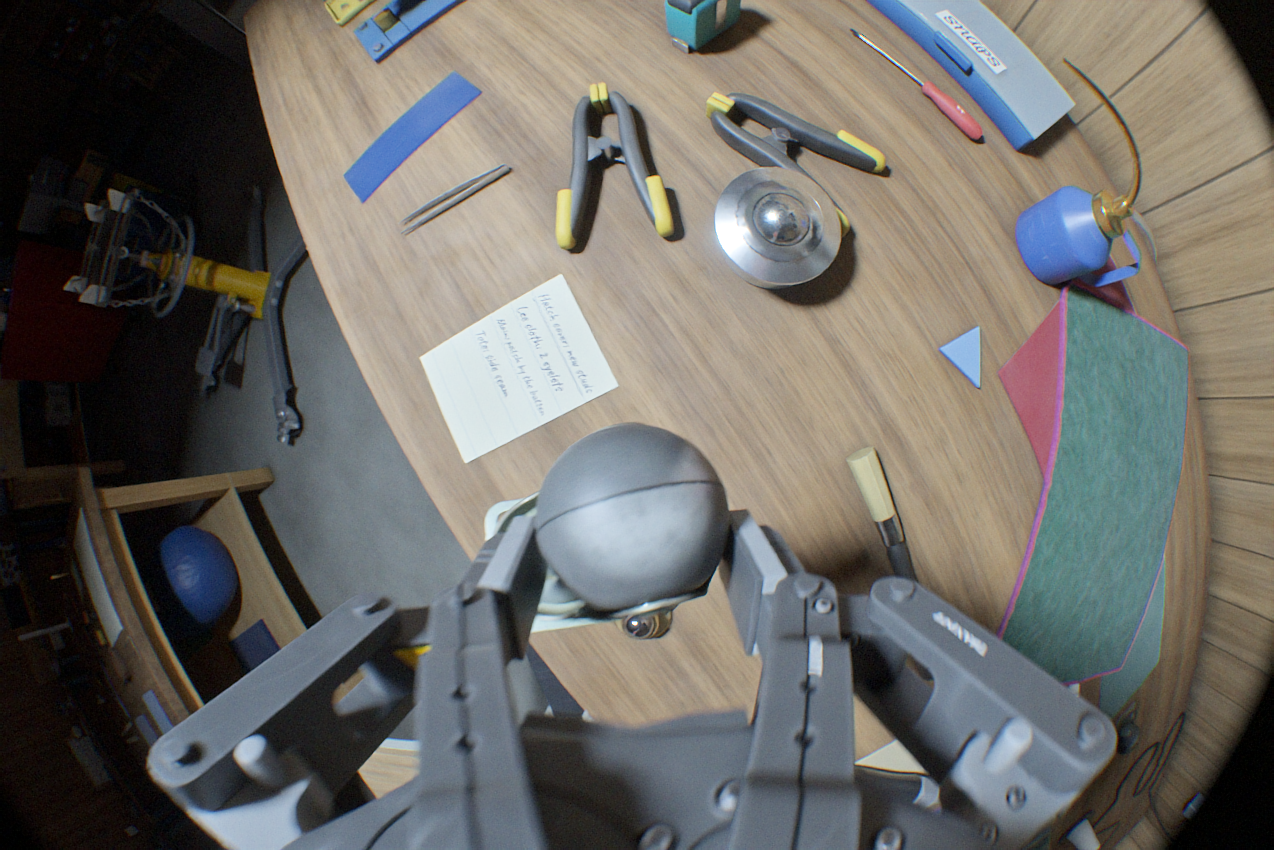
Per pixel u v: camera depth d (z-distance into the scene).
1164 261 0.208
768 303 0.323
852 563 0.307
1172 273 0.200
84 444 1.451
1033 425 0.272
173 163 1.698
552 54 0.360
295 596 1.378
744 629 0.088
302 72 0.434
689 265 0.335
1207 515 0.176
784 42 0.317
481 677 0.051
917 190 0.297
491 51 0.373
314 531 1.349
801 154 0.317
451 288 0.373
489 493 0.364
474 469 0.366
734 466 0.327
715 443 0.330
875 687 0.064
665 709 0.333
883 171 0.303
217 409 1.473
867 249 0.307
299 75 0.435
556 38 0.359
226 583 1.072
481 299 0.367
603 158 0.341
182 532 1.018
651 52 0.341
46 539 1.645
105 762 0.947
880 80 0.299
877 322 0.306
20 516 1.410
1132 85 0.126
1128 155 0.193
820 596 0.070
